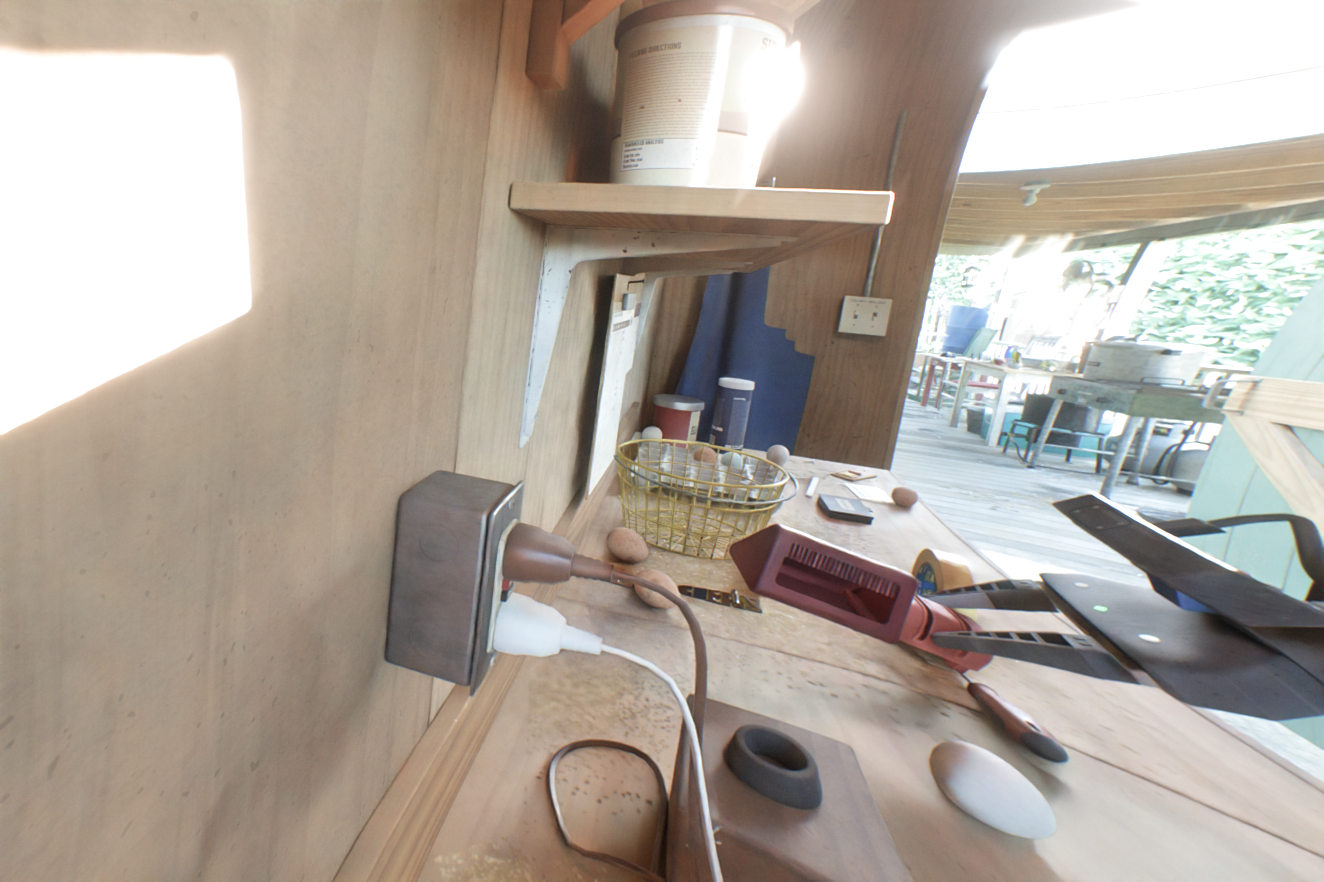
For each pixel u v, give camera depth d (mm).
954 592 631
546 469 710
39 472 145
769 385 1906
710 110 444
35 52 129
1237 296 10131
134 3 148
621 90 484
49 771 160
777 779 393
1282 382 2358
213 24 172
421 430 352
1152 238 6163
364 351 278
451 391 388
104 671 171
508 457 543
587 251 539
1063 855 535
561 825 461
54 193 138
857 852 374
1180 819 604
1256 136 2960
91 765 172
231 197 188
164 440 178
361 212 258
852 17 1852
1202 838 593
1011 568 3152
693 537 1010
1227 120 2971
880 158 1863
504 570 330
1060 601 590
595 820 473
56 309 143
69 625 158
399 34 265
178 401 181
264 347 213
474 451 450
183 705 202
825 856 367
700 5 430
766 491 1226
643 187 401
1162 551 516
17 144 129
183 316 178
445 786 449
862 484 1386
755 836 369
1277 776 689
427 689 432
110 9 143
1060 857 533
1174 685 515
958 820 532
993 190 5107
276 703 255
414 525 332
